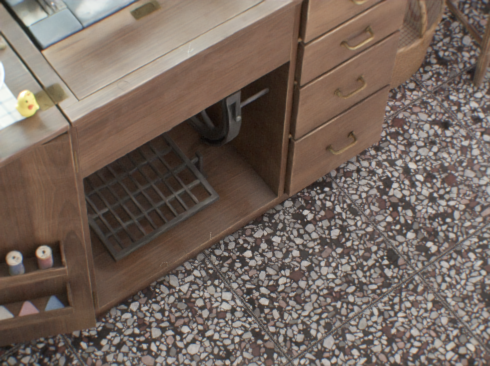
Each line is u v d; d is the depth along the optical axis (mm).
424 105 3132
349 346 2705
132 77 2152
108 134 2224
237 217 2810
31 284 2421
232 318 2739
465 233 2897
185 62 2188
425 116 3111
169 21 2236
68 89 2131
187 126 2966
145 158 2814
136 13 2244
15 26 2216
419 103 3136
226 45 2276
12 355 2666
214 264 2823
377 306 2769
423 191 2968
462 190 2973
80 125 2149
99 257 2733
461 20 3125
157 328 2718
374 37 2582
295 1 2286
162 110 2285
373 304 2772
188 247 2756
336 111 2700
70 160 2137
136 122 2257
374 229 2896
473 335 2732
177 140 2939
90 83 2140
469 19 3322
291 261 2835
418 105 3132
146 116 2264
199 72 2279
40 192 2189
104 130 2207
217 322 2732
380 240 2878
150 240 2687
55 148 2101
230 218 2807
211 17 2245
